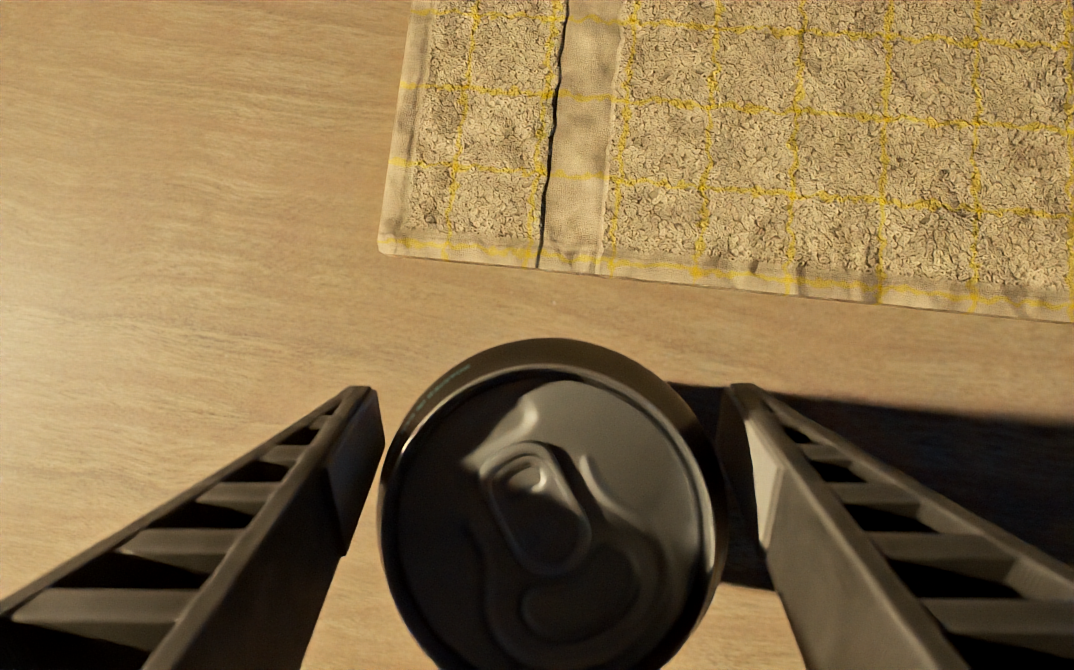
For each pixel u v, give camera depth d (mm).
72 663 54
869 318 180
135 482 191
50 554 190
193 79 211
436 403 89
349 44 208
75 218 207
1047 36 185
